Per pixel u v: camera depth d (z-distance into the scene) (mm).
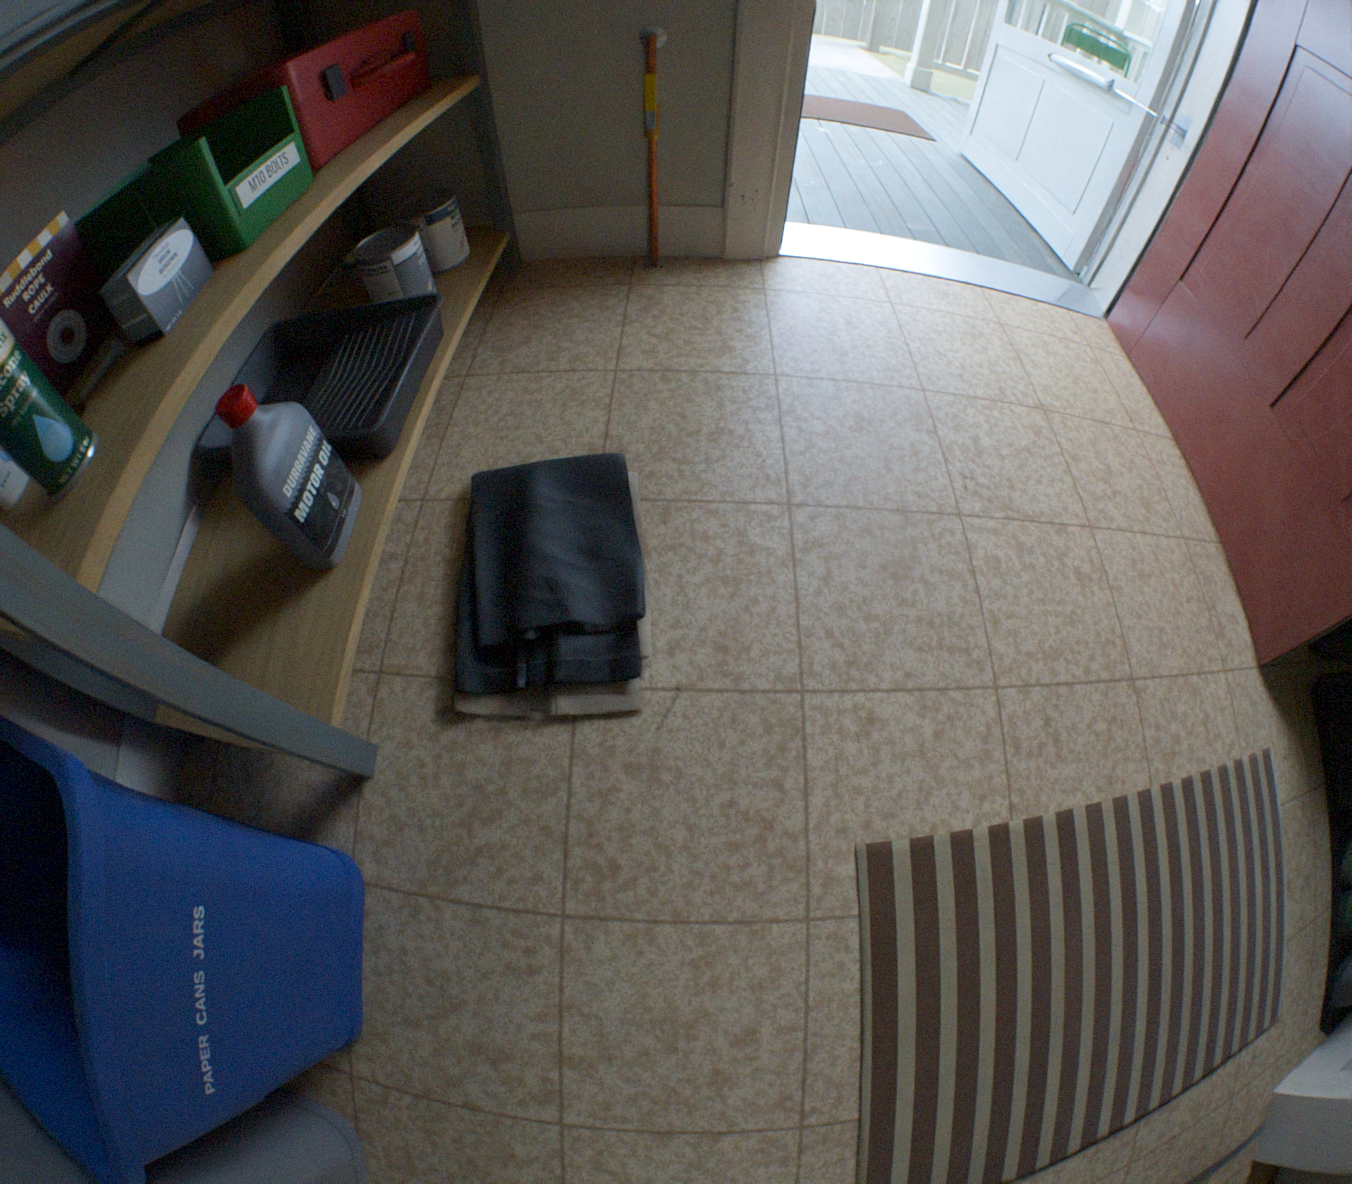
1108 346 951
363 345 656
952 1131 364
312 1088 358
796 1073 416
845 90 1799
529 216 881
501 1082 400
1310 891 426
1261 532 609
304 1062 289
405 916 475
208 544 555
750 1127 386
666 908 498
